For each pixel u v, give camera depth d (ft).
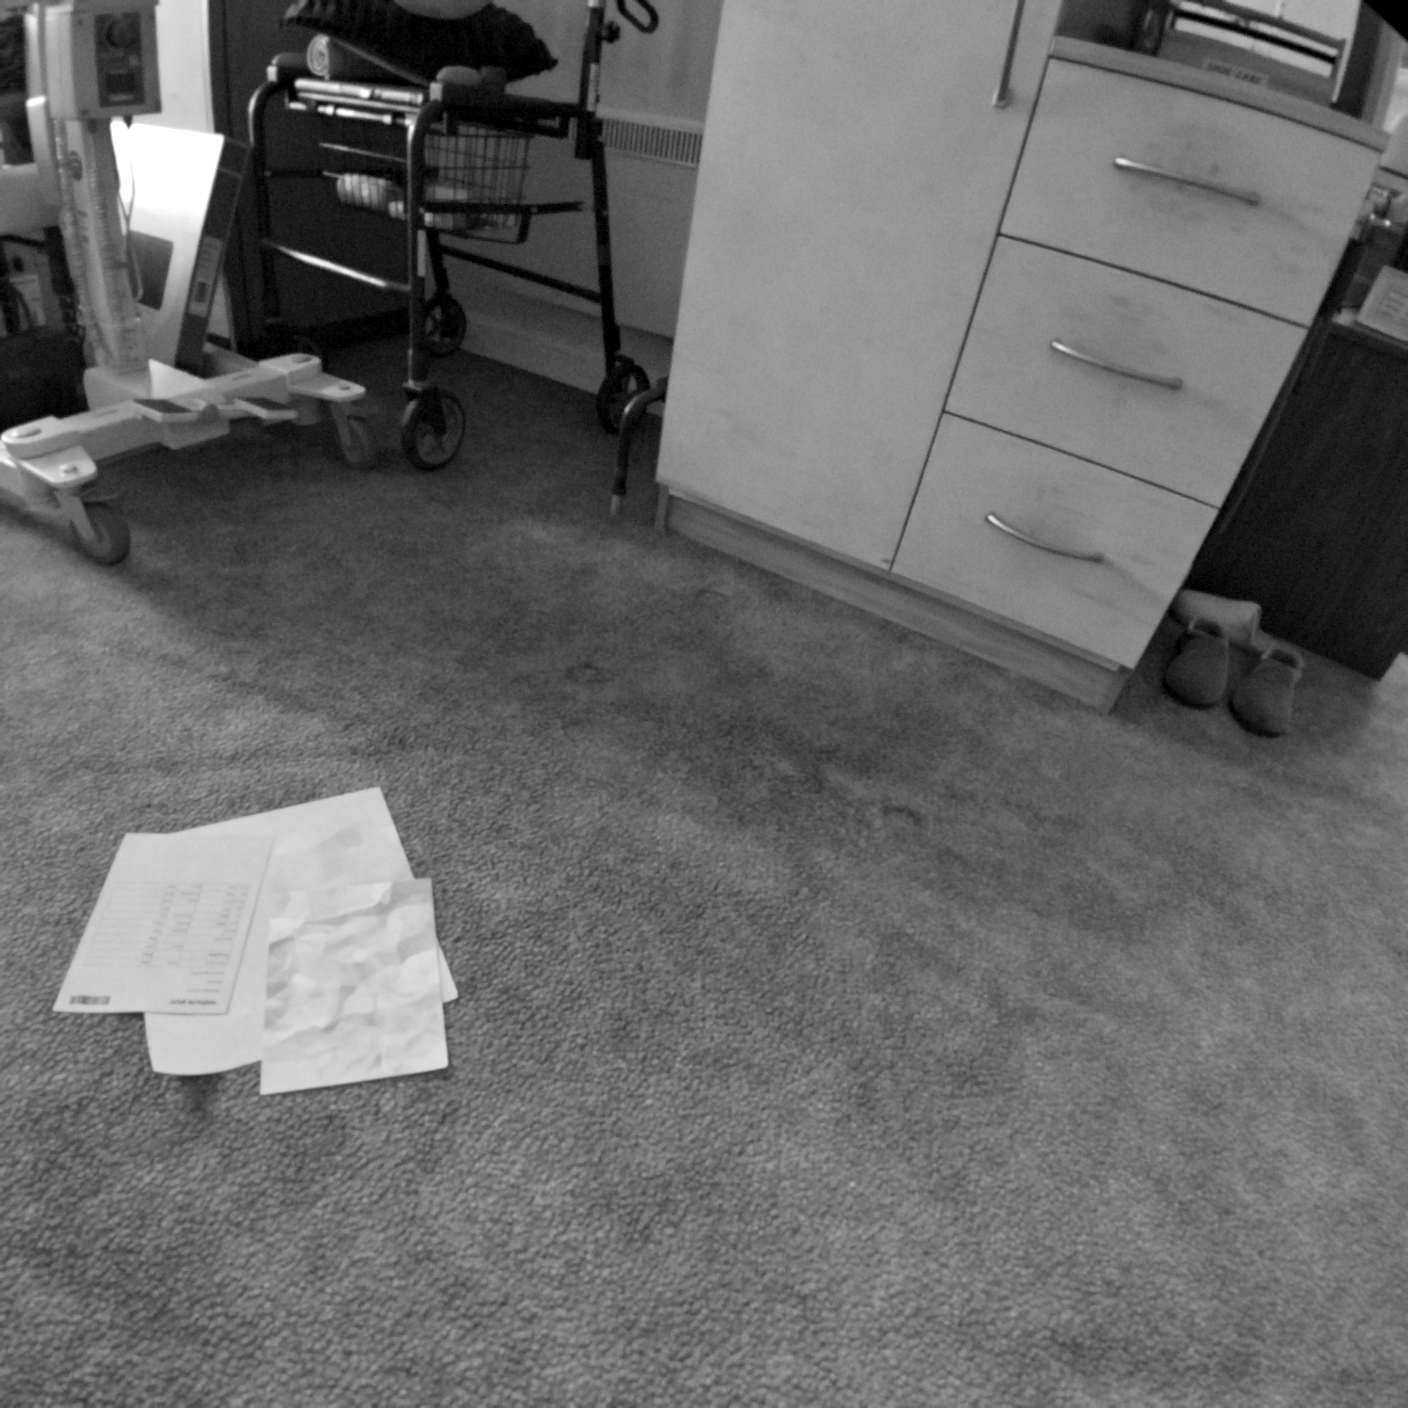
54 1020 2.215
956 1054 2.548
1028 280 3.300
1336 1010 2.840
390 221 6.593
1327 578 4.752
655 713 3.636
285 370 4.762
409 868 2.816
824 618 4.444
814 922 2.873
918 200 3.360
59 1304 1.690
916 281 3.530
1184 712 4.227
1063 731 3.944
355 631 3.803
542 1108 2.256
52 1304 1.686
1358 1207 2.256
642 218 5.522
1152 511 3.482
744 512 4.544
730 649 4.098
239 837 2.812
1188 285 3.006
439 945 2.603
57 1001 2.256
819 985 2.680
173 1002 2.317
